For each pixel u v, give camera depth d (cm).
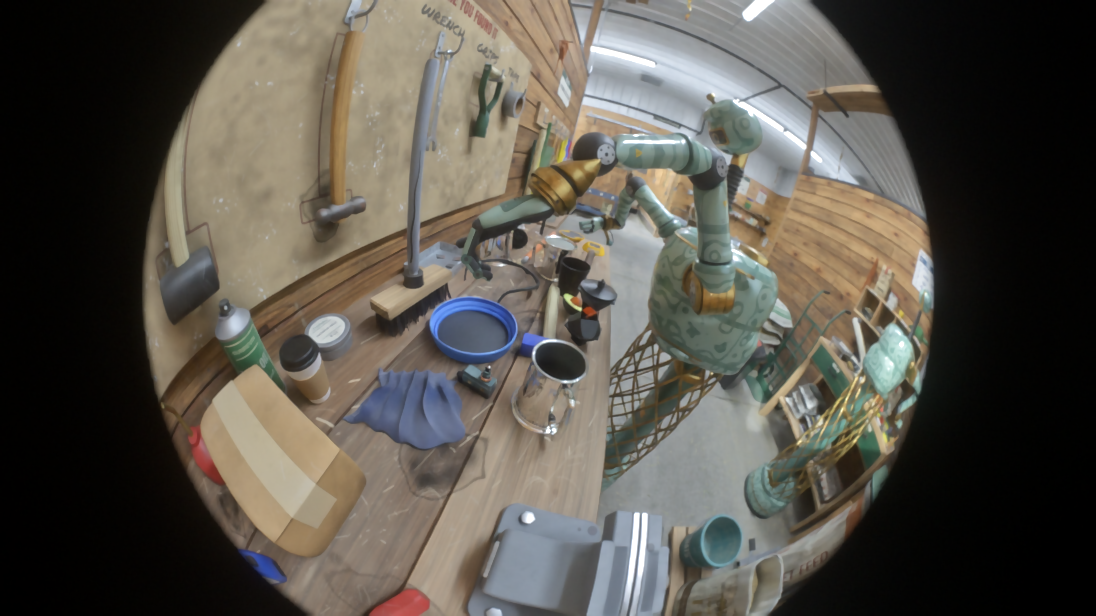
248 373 17.5
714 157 29.2
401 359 41.5
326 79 21.7
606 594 10.2
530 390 34.6
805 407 113.9
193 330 11.6
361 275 50.6
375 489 22.1
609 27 250.9
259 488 8.8
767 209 575.8
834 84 78.2
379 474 24.0
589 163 25.6
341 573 10.3
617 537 15.1
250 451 11.0
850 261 114.4
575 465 32.3
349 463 18.4
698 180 32.4
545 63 104.7
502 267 80.9
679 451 124.6
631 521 16.5
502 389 42.0
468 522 22.4
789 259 210.8
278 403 17.2
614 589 10.6
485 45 53.8
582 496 28.1
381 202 47.5
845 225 121.0
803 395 117.6
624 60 358.2
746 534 68.9
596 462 33.2
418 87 41.7
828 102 93.7
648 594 9.7
